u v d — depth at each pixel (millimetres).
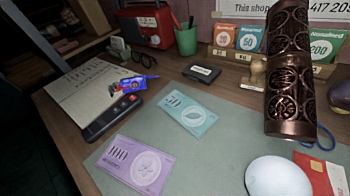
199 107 289
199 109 285
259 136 228
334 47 256
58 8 1263
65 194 943
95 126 291
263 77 323
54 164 1121
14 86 1392
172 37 503
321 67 268
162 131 269
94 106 350
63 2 1006
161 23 439
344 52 300
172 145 245
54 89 448
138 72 441
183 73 374
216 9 403
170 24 473
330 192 165
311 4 282
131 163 231
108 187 217
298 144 209
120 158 242
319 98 258
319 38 262
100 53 1001
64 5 1056
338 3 260
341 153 191
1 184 1084
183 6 467
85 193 218
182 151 235
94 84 424
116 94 368
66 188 970
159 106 315
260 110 263
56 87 455
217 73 340
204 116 273
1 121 1463
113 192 210
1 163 1228
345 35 241
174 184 203
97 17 631
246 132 237
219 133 245
